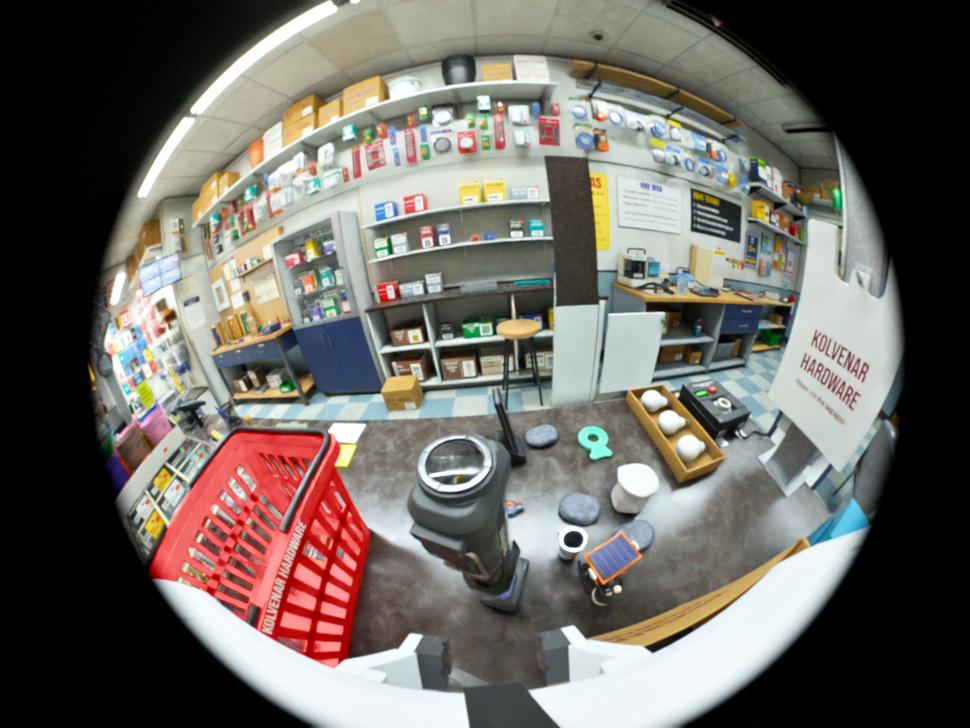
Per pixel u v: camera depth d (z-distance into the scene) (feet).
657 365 7.183
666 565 0.808
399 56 2.813
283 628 0.263
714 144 3.788
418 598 0.831
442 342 6.928
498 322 6.859
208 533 0.457
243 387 7.280
